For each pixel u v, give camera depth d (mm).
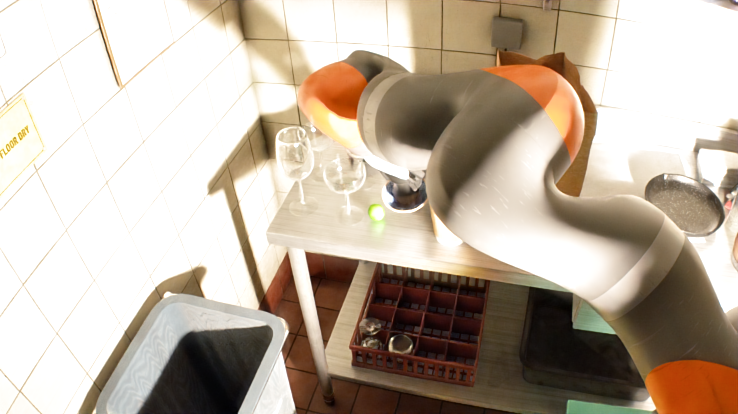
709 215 1224
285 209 1341
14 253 891
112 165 1146
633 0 1231
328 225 1290
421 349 1771
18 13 796
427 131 693
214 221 1638
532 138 548
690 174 1356
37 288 960
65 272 1038
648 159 1411
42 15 856
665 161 1401
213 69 1500
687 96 1352
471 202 553
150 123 1258
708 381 477
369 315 1877
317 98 863
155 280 1372
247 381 1469
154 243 1348
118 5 1036
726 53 1225
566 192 1087
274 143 1899
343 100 862
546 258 551
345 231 1272
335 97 857
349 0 1465
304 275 1417
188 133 1428
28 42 839
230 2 1512
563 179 1064
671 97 1372
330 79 868
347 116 876
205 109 1491
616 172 1375
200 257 1585
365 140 775
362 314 1770
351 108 872
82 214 1071
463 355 1737
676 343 505
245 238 1862
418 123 692
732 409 459
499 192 545
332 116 868
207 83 1477
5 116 820
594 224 535
